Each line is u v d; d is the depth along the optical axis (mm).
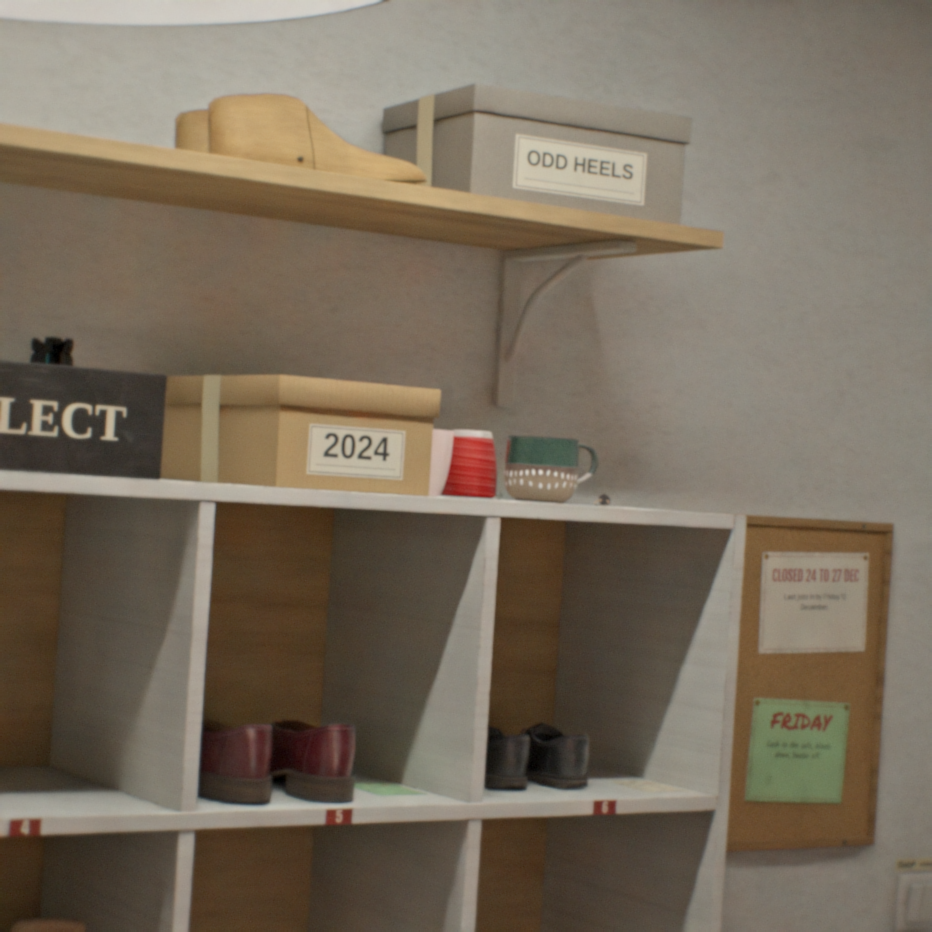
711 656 2746
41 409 2226
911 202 3388
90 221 2647
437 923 2564
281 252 2790
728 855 3224
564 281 3033
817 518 3301
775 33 3229
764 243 3229
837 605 3311
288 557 2781
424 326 2910
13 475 2207
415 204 2548
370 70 2854
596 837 2919
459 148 2663
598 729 2929
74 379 2244
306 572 2796
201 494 2322
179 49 2705
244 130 2489
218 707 2733
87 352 2649
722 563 2738
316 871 2800
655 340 3123
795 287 3264
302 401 2405
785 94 3243
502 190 2653
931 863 3449
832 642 3307
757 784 3234
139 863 2396
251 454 2441
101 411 2262
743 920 3243
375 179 2515
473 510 2512
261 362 2779
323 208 2640
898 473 3389
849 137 3314
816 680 3294
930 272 3415
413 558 2651
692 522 2688
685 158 3143
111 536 2503
